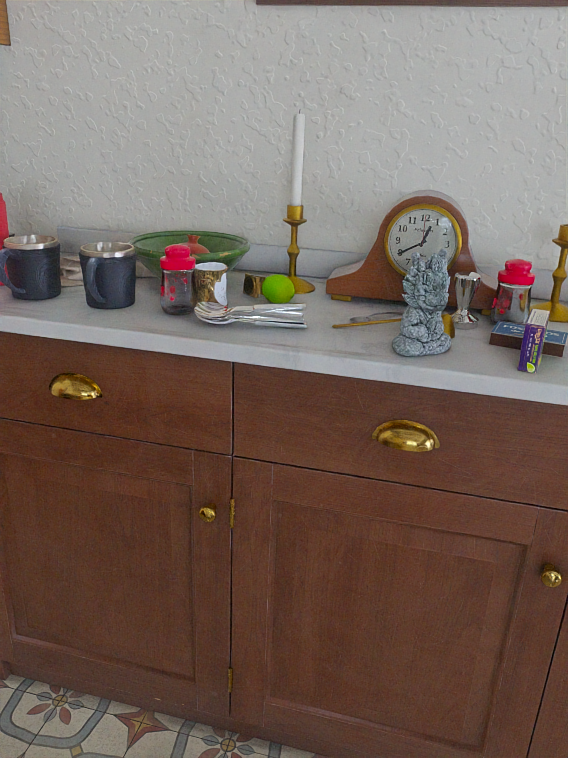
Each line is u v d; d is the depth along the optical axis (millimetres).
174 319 1107
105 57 1373
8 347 1140
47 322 1074
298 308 1073
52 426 1183
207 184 1417
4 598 1380
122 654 1358
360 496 1071
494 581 1068
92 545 1262
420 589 1109
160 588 1259
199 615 1257
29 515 1275
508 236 1302
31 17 1382
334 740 1288
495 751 1195
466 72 1216
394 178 1316
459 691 1167
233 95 1336
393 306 1228
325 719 1274
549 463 969
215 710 1342
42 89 1433
